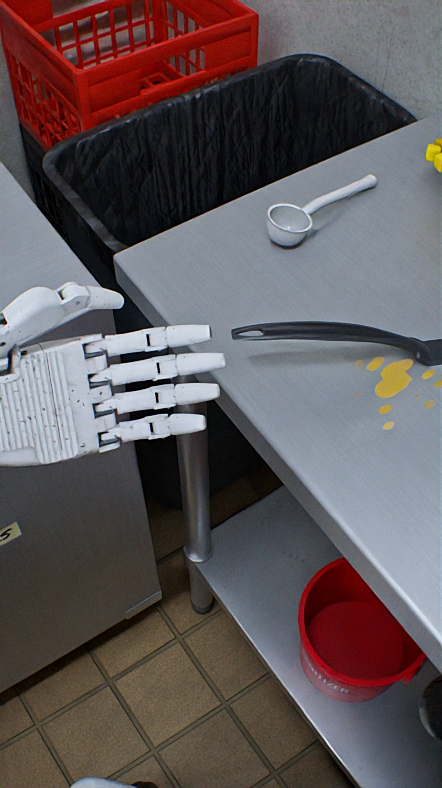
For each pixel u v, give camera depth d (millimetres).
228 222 784
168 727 1341
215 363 524
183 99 1153
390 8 1084
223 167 1297
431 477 612
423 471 615
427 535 582
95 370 519
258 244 765
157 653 1424
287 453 625
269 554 1272
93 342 520
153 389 533
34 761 1301
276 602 1223
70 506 954
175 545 1552
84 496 957
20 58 1285
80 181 1143
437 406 652
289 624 1202
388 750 1084
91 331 751
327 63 1217
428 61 1076
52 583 1069
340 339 638
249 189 1369
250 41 1243
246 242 767
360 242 768
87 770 1294
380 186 819
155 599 1325
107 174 1164
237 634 1444
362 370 674
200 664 1411
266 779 1289
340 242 768
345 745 1090
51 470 875
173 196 1274
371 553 574
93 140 1105
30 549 969
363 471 615
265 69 1204
